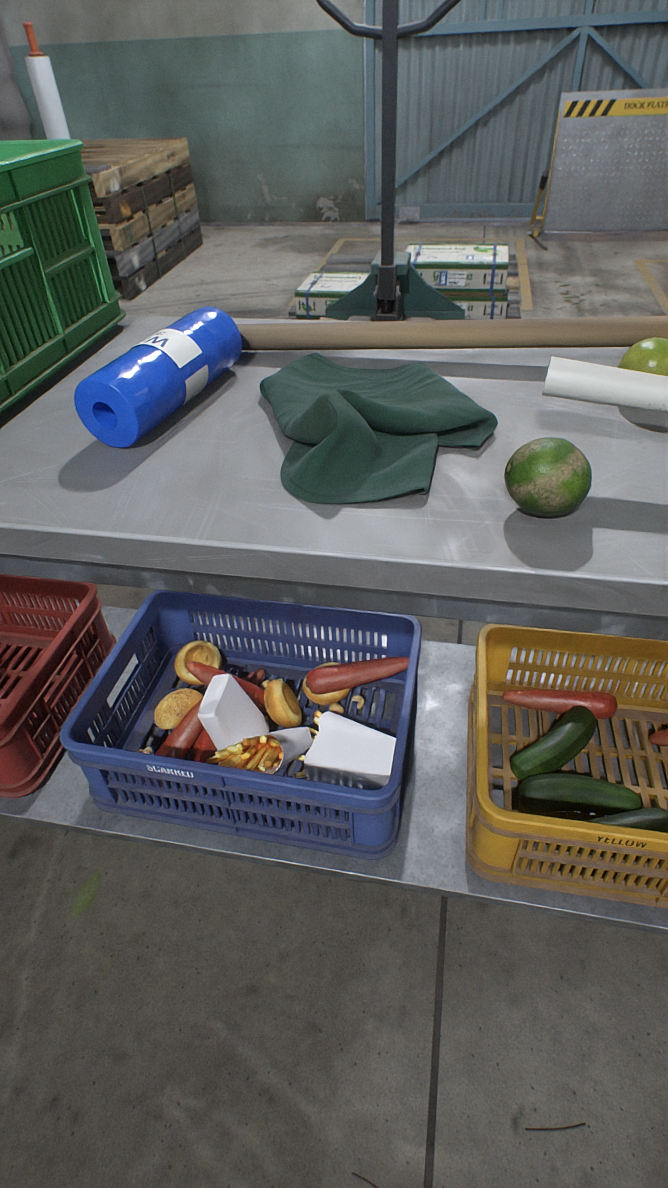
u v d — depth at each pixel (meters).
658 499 0.454
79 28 4.137
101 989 0.887
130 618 1.146
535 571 0.400
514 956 0.898
